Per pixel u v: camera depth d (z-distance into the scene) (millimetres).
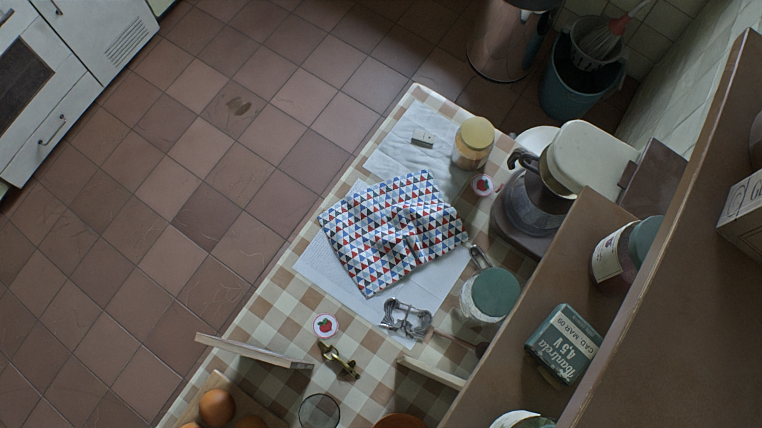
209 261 1781
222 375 931
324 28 2063
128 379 1659
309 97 1968
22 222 1825
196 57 2030
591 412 211
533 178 875
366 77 1992
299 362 752
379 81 1987
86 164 1894
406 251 993
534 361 506
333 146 1906
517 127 1929
